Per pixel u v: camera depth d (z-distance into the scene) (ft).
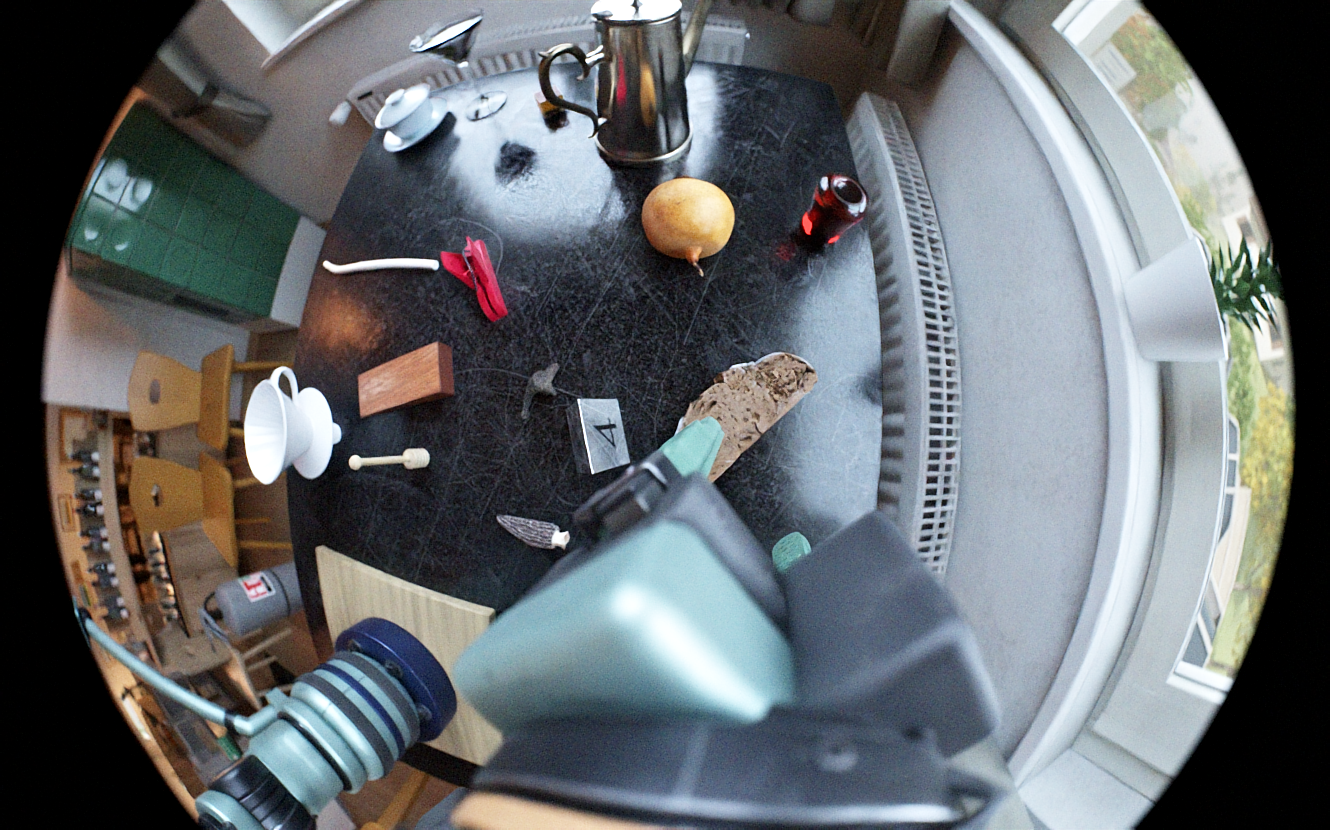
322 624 1.037
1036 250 0.828
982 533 1.138
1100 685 0.356
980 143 0.959
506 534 1.097
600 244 1.165
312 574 1.055
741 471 1.123
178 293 1.296
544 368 1.134
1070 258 0.663
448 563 1.085
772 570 0.187
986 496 1.154
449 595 1.076
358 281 1.147
